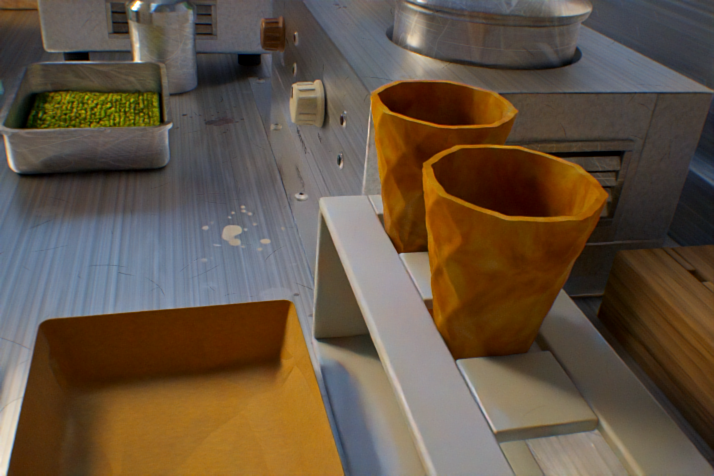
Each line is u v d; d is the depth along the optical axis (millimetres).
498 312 249
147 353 377
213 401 363
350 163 445
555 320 285
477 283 244
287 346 381
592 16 664
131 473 319
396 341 266
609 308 440
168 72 743
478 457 219
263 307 389
